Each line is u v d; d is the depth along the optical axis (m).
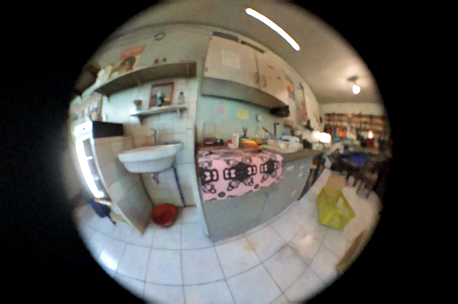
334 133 1.398
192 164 0.366
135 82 0.340
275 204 0.554
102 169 0.166
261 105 0.898
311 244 0.238
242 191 0.284
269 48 0.644
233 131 0.880
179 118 0.649
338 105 1.032
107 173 0.205
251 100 0.790
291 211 0.728
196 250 0.389
